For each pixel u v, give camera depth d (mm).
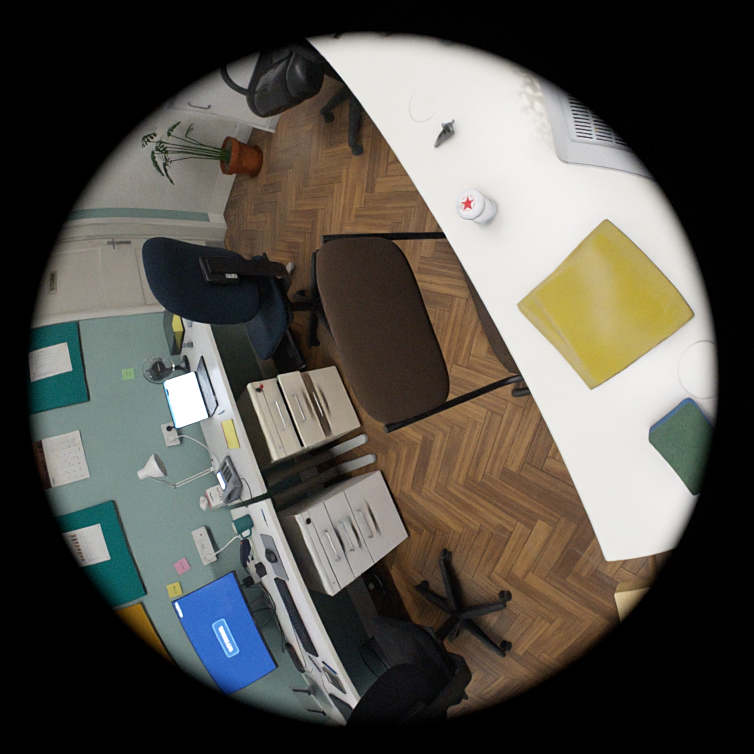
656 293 278
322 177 1717
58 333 1671
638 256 284
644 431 325
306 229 1924
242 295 1269
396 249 686
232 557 1844
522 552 1250
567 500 1077
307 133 1737
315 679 1516
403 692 923
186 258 1152
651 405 316
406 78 447
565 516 1091
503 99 354
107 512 1520
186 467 1903
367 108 520
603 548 377
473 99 383
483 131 387
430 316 1375
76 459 1532
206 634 1351
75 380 1660
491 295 436
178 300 1047
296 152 1851
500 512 1300
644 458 328
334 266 607
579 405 377
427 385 641
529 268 390
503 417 1214
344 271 614
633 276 287
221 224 2829
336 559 1430
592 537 1024
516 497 1232
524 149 356
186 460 1920
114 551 1459
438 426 1462
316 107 1634
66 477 1459
